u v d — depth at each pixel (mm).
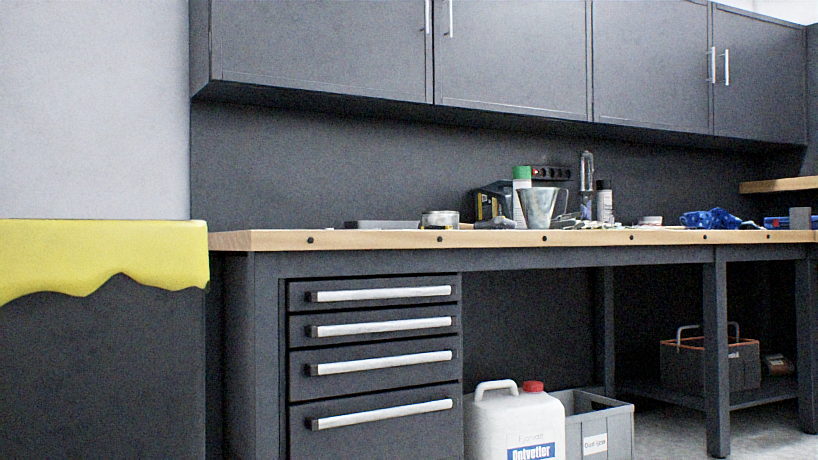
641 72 2808
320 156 2351
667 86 2889
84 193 1993
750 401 2670
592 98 2664
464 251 1921
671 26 2909
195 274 860
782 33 3326
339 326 1672
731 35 3120
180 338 852
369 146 2450
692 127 2962
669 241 2294
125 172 2051
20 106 1916
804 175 3437
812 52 3405
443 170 2612
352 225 2244
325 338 1692
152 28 2100
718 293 2485
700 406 2610
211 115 2162
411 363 1776
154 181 2093
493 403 1986
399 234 1756
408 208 2528
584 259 2160
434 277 1862
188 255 855
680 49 2937
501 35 2435
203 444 877
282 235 1594
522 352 2807
